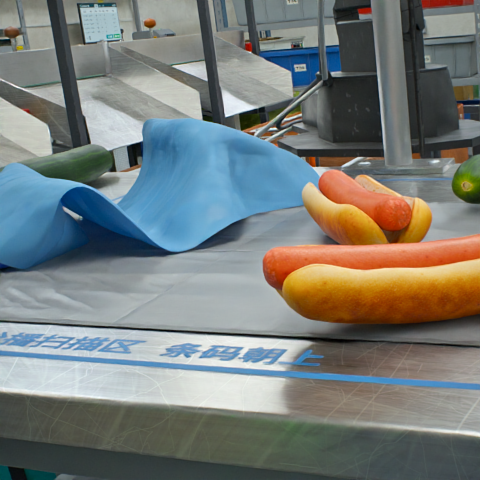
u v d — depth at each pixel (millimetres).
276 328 374
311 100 1015
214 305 414
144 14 7163
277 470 300
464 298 346
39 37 5957
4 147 1681
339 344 352
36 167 739
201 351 358
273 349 352
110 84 2252
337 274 341
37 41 5939
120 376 339
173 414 308
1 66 1958
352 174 730
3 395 337
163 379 333
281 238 532
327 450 288
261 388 316
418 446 275
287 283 346
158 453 316
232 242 533
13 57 1994
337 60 4658
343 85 852
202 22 2237
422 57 855
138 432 317
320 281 340
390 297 342
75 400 324
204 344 366
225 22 7279
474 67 4511
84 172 793
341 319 349
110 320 406
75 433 329
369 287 340
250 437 299
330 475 292
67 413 327
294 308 350
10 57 1985
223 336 374
